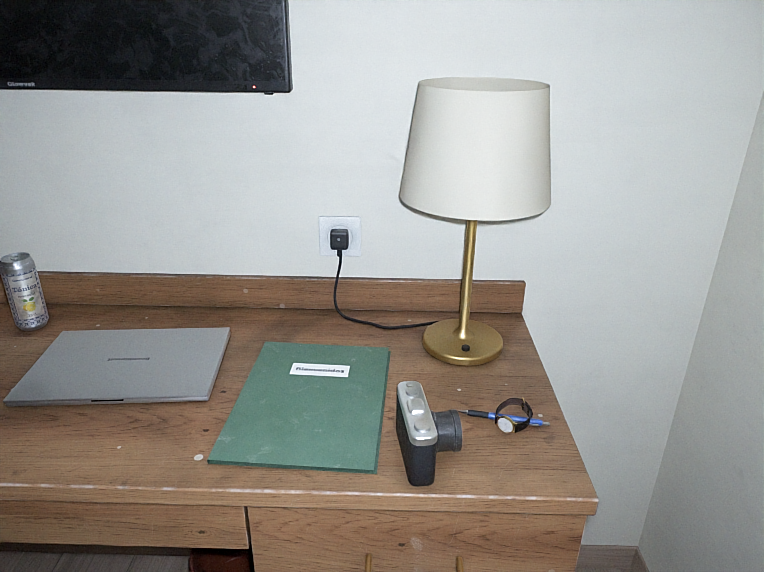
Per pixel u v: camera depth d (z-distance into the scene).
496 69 1.042
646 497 1.458
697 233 1.163
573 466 0.817
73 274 1.216
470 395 0.965
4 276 1.085
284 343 1.095
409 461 0.769
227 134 1.103
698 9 0.994
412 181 0.921
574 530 0.804
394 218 1.165
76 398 0.920
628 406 1.343
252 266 1.217
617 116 1.071
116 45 0.982
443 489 0.775
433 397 0.959
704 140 1.086
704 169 1.109
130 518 0.818
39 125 1.104
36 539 0.840
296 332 1.146
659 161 1.104
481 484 0.784
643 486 1.443
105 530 0.829
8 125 1.105
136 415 0.909
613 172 1.115
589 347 1.279
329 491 0.770
